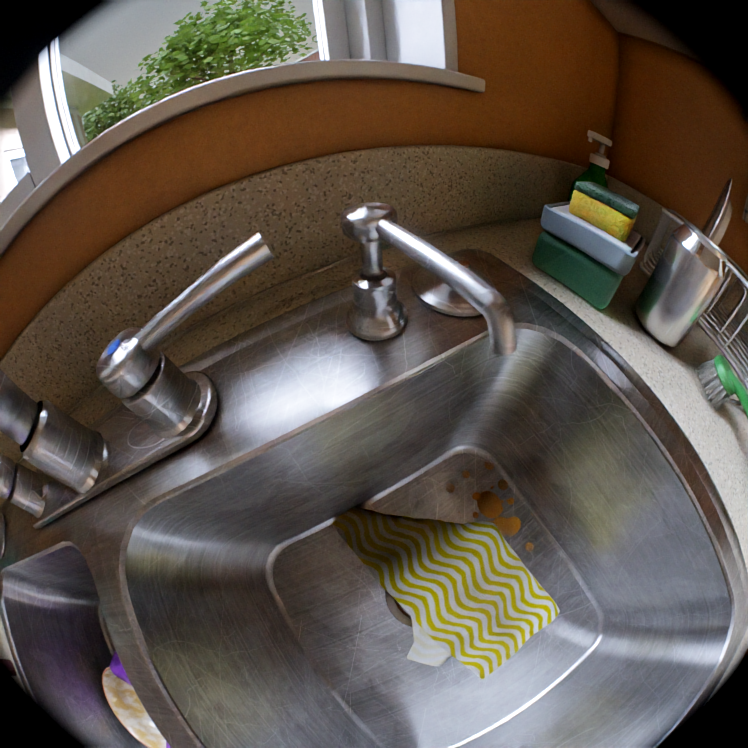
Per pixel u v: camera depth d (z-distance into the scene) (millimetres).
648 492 114
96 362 155
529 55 105
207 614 125
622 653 84
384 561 243
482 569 214
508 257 229
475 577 210
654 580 96
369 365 157
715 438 90
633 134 182
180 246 147
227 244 168
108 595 71
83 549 85
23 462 120
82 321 127
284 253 200
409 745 91
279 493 173
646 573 107
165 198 127
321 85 114
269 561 247
